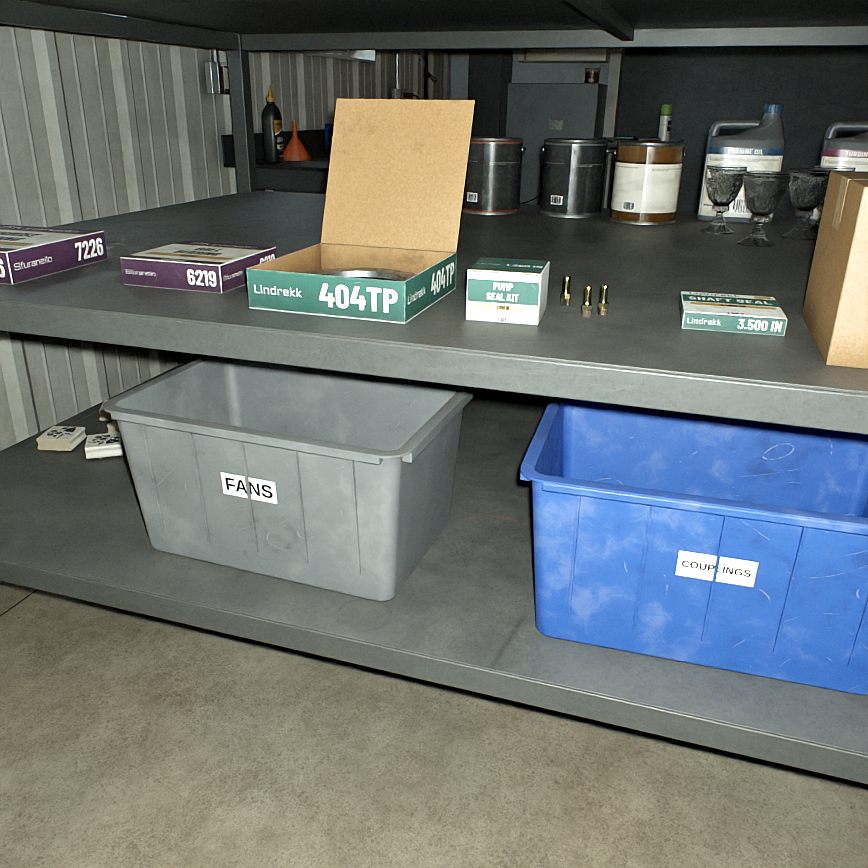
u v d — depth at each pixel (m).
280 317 1.100
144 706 1.523
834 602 1.039
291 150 3.128
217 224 1.917
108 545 1.436
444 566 1.385
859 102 7.673
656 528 1.067
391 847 1.241
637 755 1.423
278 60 3.292
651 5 1.613
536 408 2.110
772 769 1.397
